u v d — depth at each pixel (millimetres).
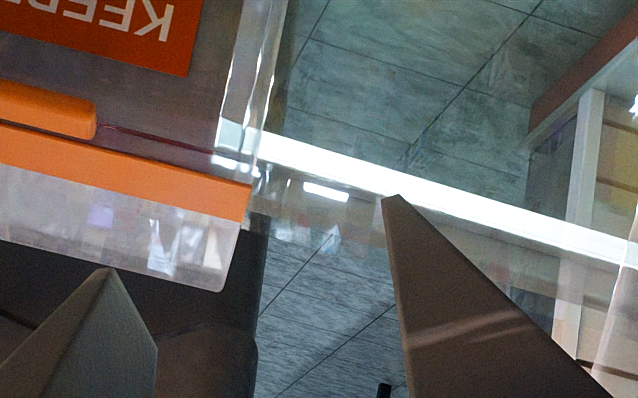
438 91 2675
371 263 3776
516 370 75
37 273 1944
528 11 2314
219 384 1896
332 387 5336
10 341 1883
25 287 1934
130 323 106
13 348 1880
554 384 73
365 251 3689
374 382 5110
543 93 2584
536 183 2523
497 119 2739
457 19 2390
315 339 4688
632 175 2278
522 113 2690
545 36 2383
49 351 95
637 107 2316
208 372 1895
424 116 2797
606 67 2247
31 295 1929
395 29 2471
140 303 1941
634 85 2262
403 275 89
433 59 2551
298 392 5551
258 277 2031
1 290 1928
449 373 77
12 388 91
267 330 4707
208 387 1887
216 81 326
